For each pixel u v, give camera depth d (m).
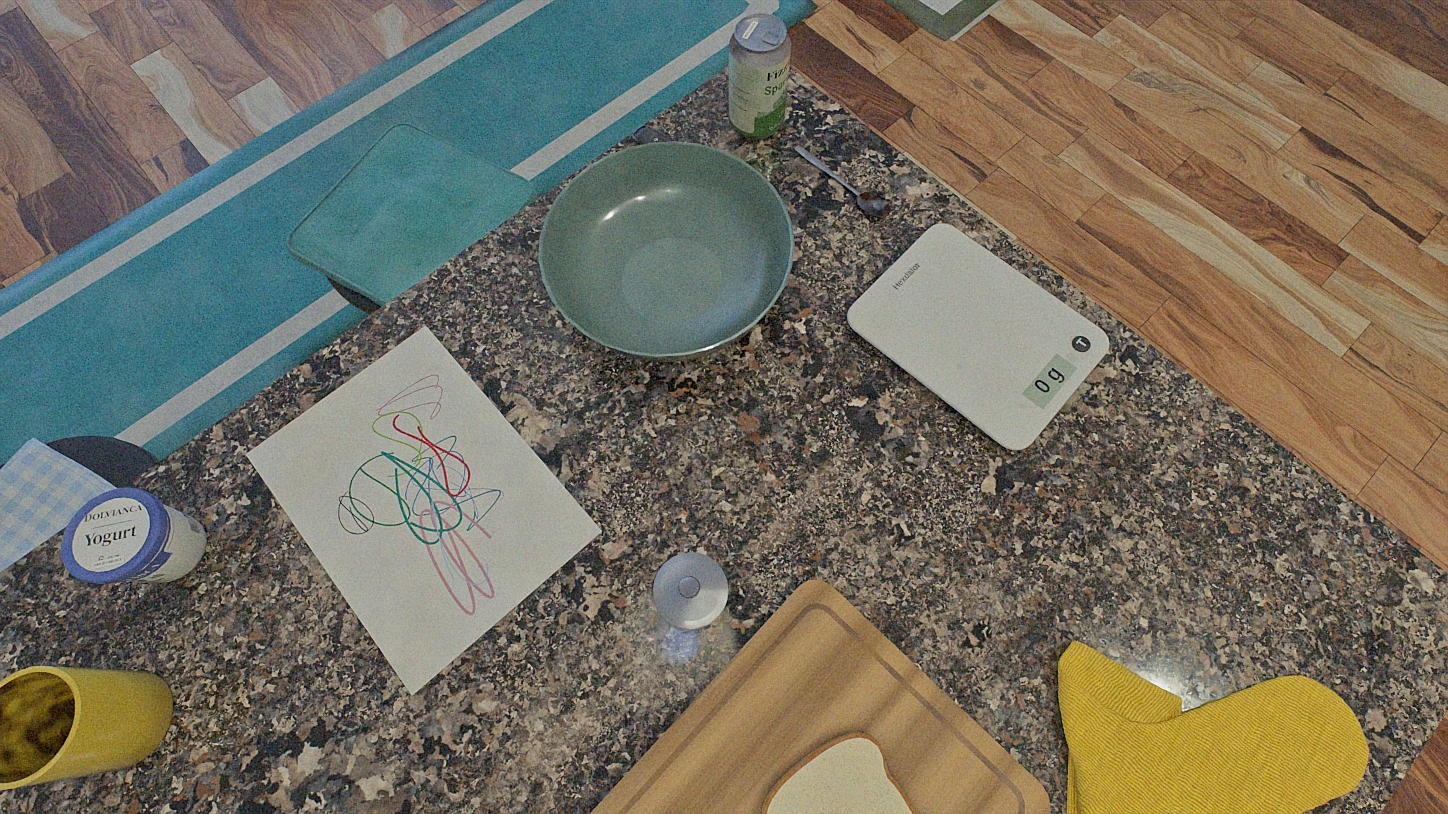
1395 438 1.614
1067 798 0.548
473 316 0.719
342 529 0.637
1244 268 1.790
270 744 0.571
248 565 0.626
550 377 0.692
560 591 0.614
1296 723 0.564
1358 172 1.899
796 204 0.766
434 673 0.589
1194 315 1.741
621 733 0.571
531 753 0.566
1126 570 0.614
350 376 0.695
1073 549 0.622
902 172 0.781
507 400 0.683
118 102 2.053
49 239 1.873
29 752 0.525
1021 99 2.012
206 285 1.808
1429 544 1.522
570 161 1.945
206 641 0.602
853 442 0.662
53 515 0.923
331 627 0.605
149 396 1.692
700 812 0.535
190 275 1.820
